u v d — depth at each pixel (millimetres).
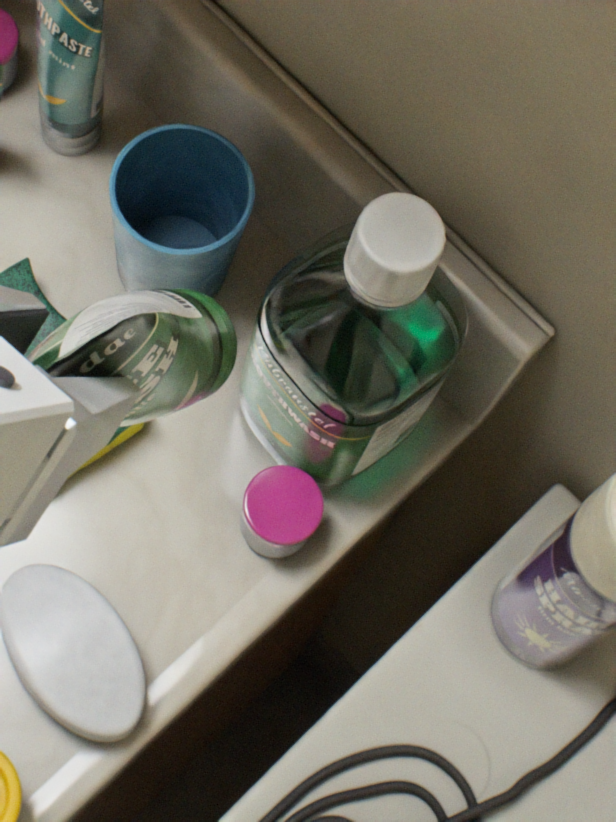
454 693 833
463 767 819
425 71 736
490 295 803
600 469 861
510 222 765
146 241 789
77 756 781
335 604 1434
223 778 1570
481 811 801
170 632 810
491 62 690
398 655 838
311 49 805
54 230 890
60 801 770
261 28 831
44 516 826
